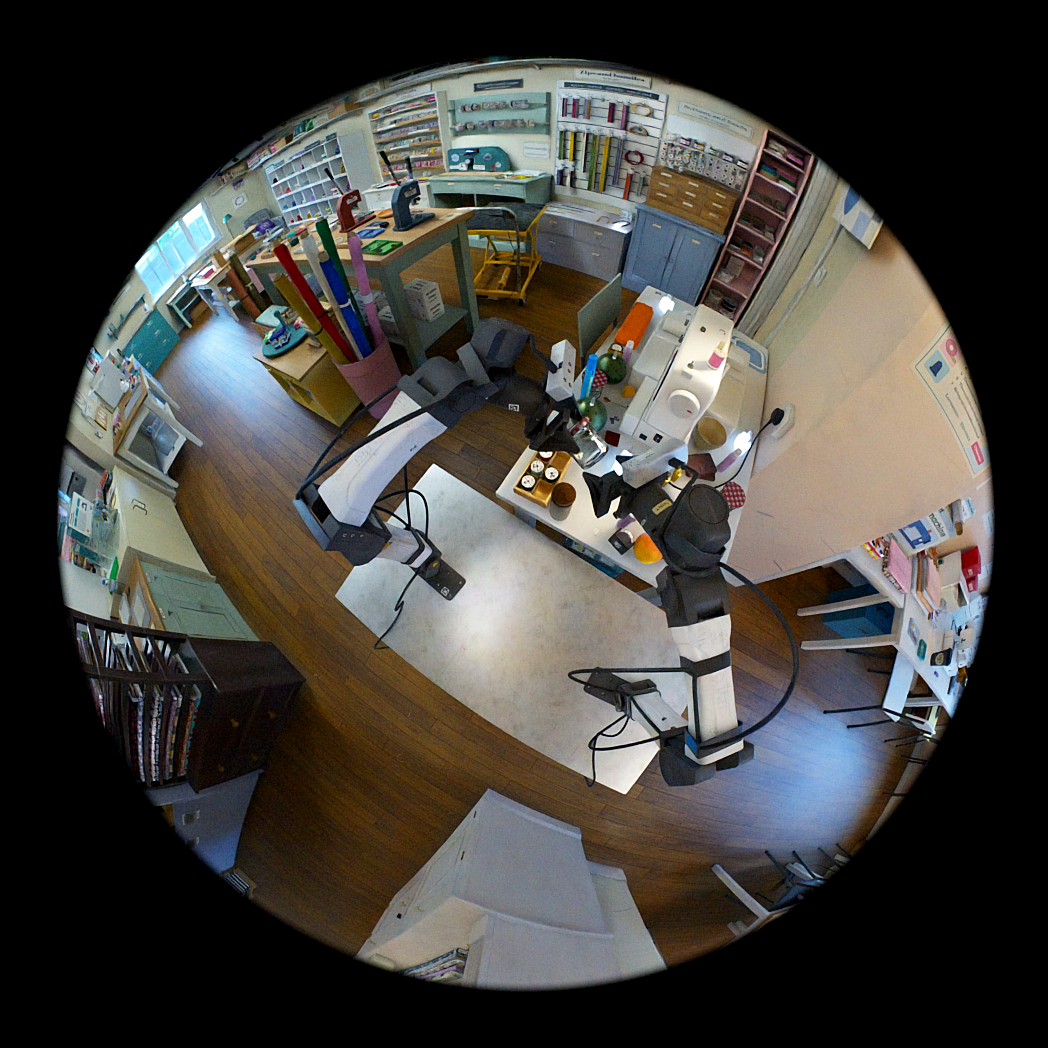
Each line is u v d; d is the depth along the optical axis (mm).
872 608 1026
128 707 312
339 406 1652
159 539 1070
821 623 1353
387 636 751
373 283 2288
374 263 987
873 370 326
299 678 1251
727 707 291
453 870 629
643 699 531
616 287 999
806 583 1434
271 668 1134
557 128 1200
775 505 844
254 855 778
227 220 2002
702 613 342
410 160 1801
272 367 1331
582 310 883
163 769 397
